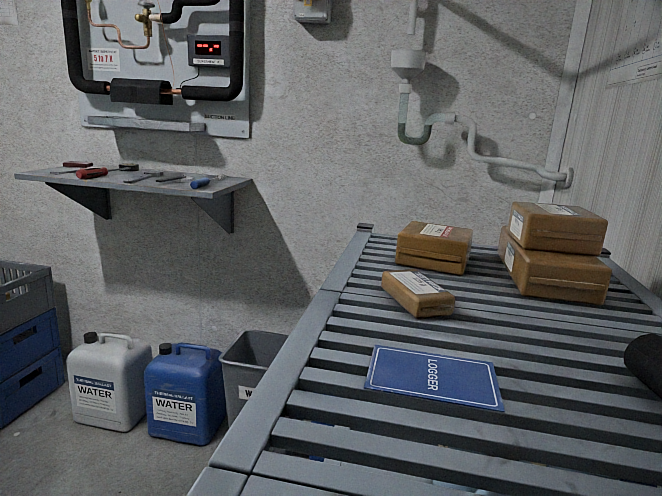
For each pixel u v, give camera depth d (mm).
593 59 1124
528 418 352
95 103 1569
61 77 1582
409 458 303
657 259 720
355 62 1370
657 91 783
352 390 378
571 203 1163
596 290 568
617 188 899
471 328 494
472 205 1413
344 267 660
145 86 1401
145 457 1522
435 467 298
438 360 423
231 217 1590
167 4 1427
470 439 327
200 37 1400
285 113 1455
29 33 1562
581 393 387
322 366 419
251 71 1441
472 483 295
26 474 1427
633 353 404
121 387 1567
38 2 1525
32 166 1704
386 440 318
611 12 1040
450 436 330
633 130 858
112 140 1607
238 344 1596
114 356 1568
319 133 1450
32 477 1417
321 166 1477
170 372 1524
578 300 576
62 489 1381
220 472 282
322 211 1518
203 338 1756
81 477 1428
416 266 671
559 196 1272
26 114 1650
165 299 1743
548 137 1317
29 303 1659
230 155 1531
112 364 1551
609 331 506
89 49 1520
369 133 1418
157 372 1530
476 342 464
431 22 1299
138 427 1659
